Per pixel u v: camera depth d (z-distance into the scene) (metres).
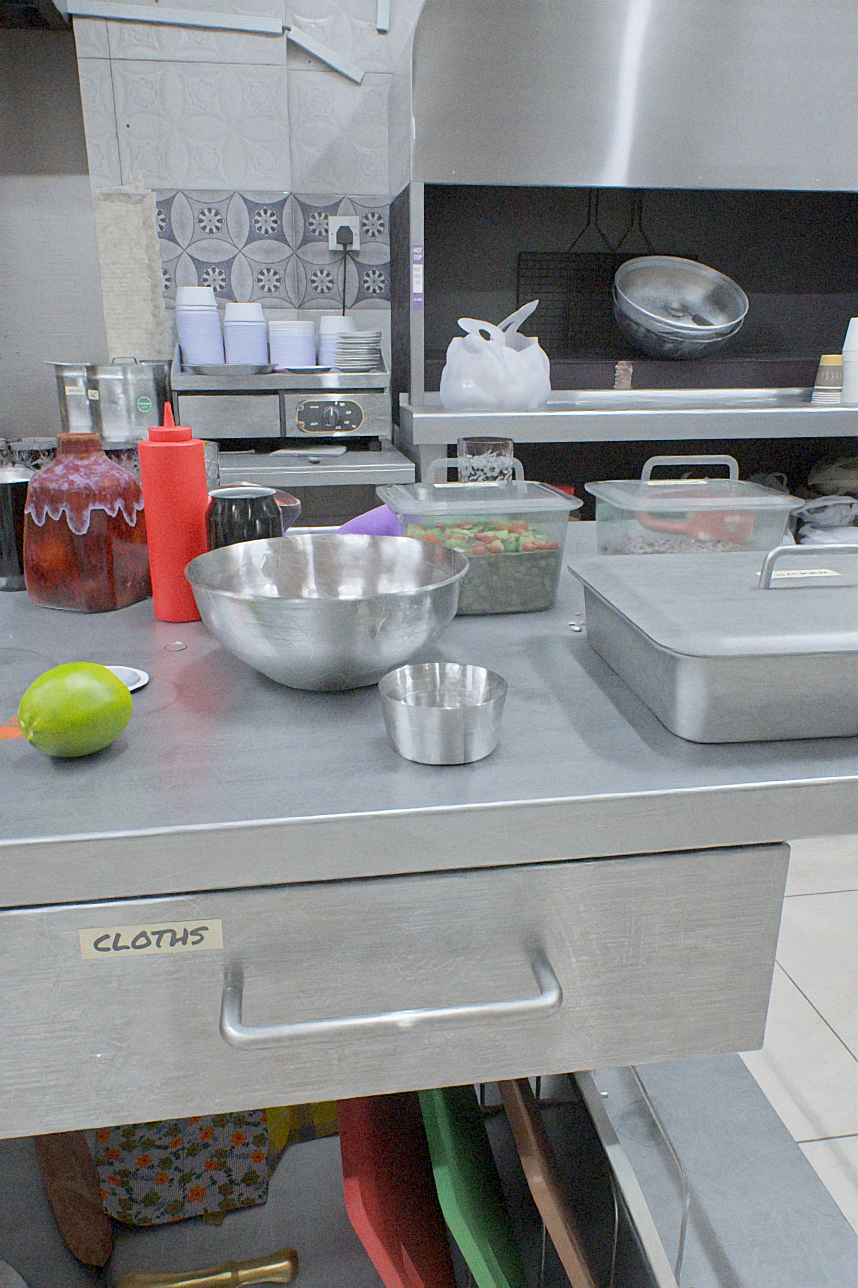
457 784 0.538
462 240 2.689
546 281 2.760
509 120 2.210
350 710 0.645
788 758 0.570
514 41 2.159
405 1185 0.873
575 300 2.736
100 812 0.507
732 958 0.576
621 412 2.301
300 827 0.501
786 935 1.856
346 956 0.534
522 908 0.541
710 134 2.286
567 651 0.765
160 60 2.421
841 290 2.899
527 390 2.283
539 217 2.700
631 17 2.177
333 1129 1.126
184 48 2.420
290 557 0.786
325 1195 1.042
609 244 2.703
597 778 0.545
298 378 2.377
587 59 2.193
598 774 0.550
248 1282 0.931
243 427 2.397
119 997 0.520
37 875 0.487
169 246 2.562
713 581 0.699
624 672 0.687
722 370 2.628
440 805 0.514
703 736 0.585
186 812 0.507
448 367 2.277
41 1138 1.083
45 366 2.643
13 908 0.497
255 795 0.526
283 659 0.630
